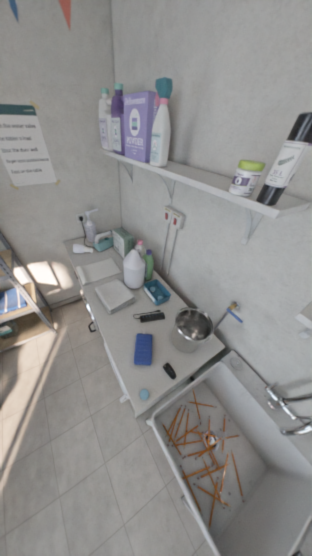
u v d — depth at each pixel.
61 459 1.109
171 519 0.939
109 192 1.473
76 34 0.822
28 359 1.586
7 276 1.121
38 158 1.080
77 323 1.907
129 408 1.350
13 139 0.964
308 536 0.510
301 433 0.437
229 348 0.947
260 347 0.757
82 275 1.178
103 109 0.916
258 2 0.383
